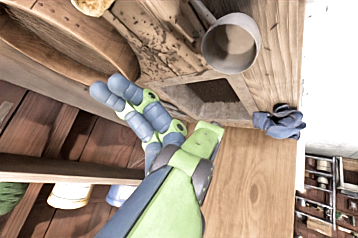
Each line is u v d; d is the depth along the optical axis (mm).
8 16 318
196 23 225
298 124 384
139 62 377
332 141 2792
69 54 417
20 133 473
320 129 2434
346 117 1883
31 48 381
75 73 469
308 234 3812
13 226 409
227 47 237
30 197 433
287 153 604
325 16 896
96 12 213
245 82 334
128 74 337
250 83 333
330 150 3343
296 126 391
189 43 268
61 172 361
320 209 3695
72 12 233
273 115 458
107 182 427
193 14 213
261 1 173
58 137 477
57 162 437
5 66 373
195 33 244
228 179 704
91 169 468
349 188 3247
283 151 614
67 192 392
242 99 412
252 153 683
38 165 364
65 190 392
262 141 677
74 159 589
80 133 602
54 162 428
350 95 1484
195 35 248
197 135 75
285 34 203
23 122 477
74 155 589
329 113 1903
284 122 405
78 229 610
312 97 957
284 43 216
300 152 786
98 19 257
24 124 479
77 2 190
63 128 486
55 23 220
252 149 690
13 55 383
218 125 116
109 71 483
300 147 787
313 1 842
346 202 3634
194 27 233
